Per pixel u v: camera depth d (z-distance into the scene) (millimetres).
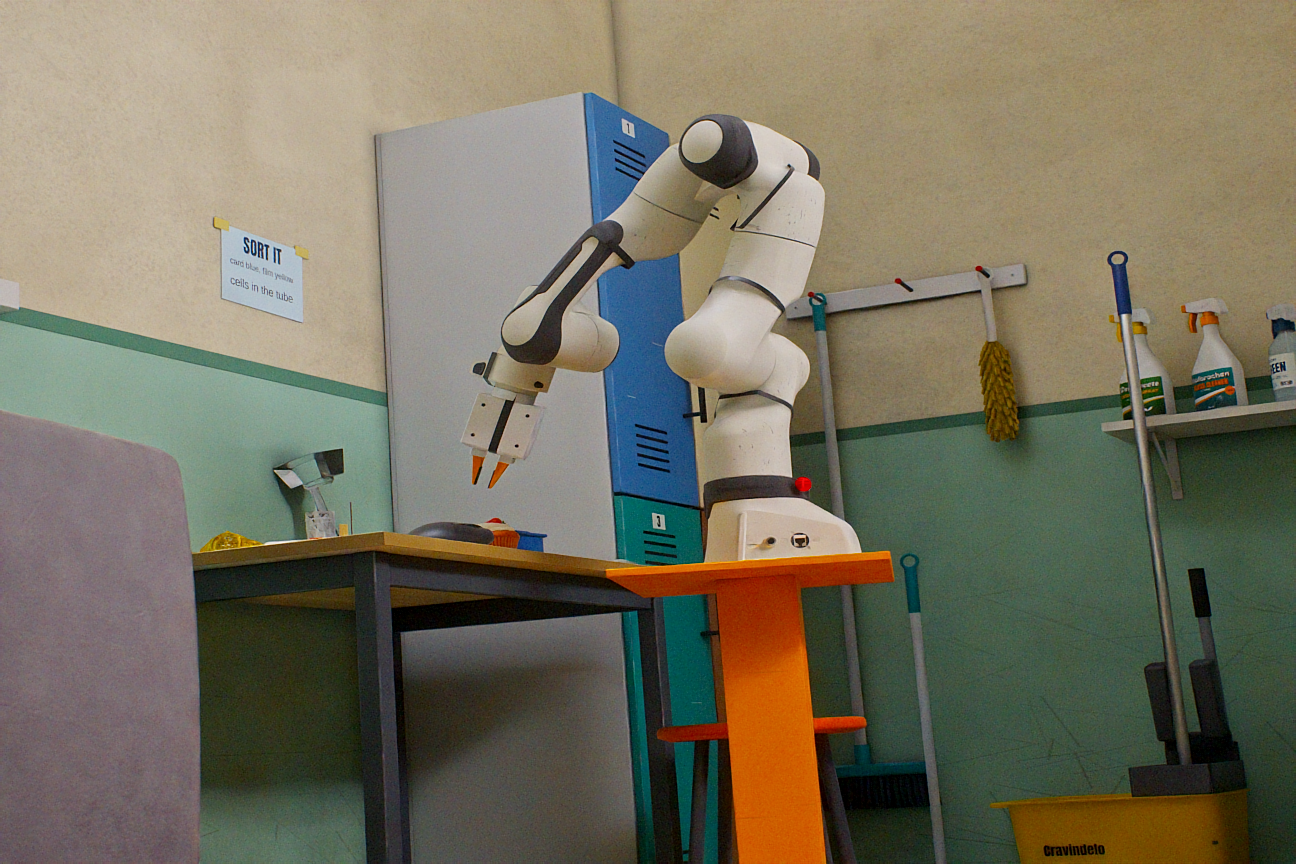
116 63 3148
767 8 4599
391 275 3692
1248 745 3871
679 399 3682
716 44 4639
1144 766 3681
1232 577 3939
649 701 3190
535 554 2841
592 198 3544
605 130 3604
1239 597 3927
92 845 1526
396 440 3624
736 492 2639
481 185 3643
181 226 3219
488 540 2820
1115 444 4083
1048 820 3638
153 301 3127
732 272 2698
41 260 2923
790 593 2611
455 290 3627
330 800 3300
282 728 3223
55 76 3018
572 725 3375
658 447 3571
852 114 4462
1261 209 4043
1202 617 3784
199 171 3284
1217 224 4075
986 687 4106
